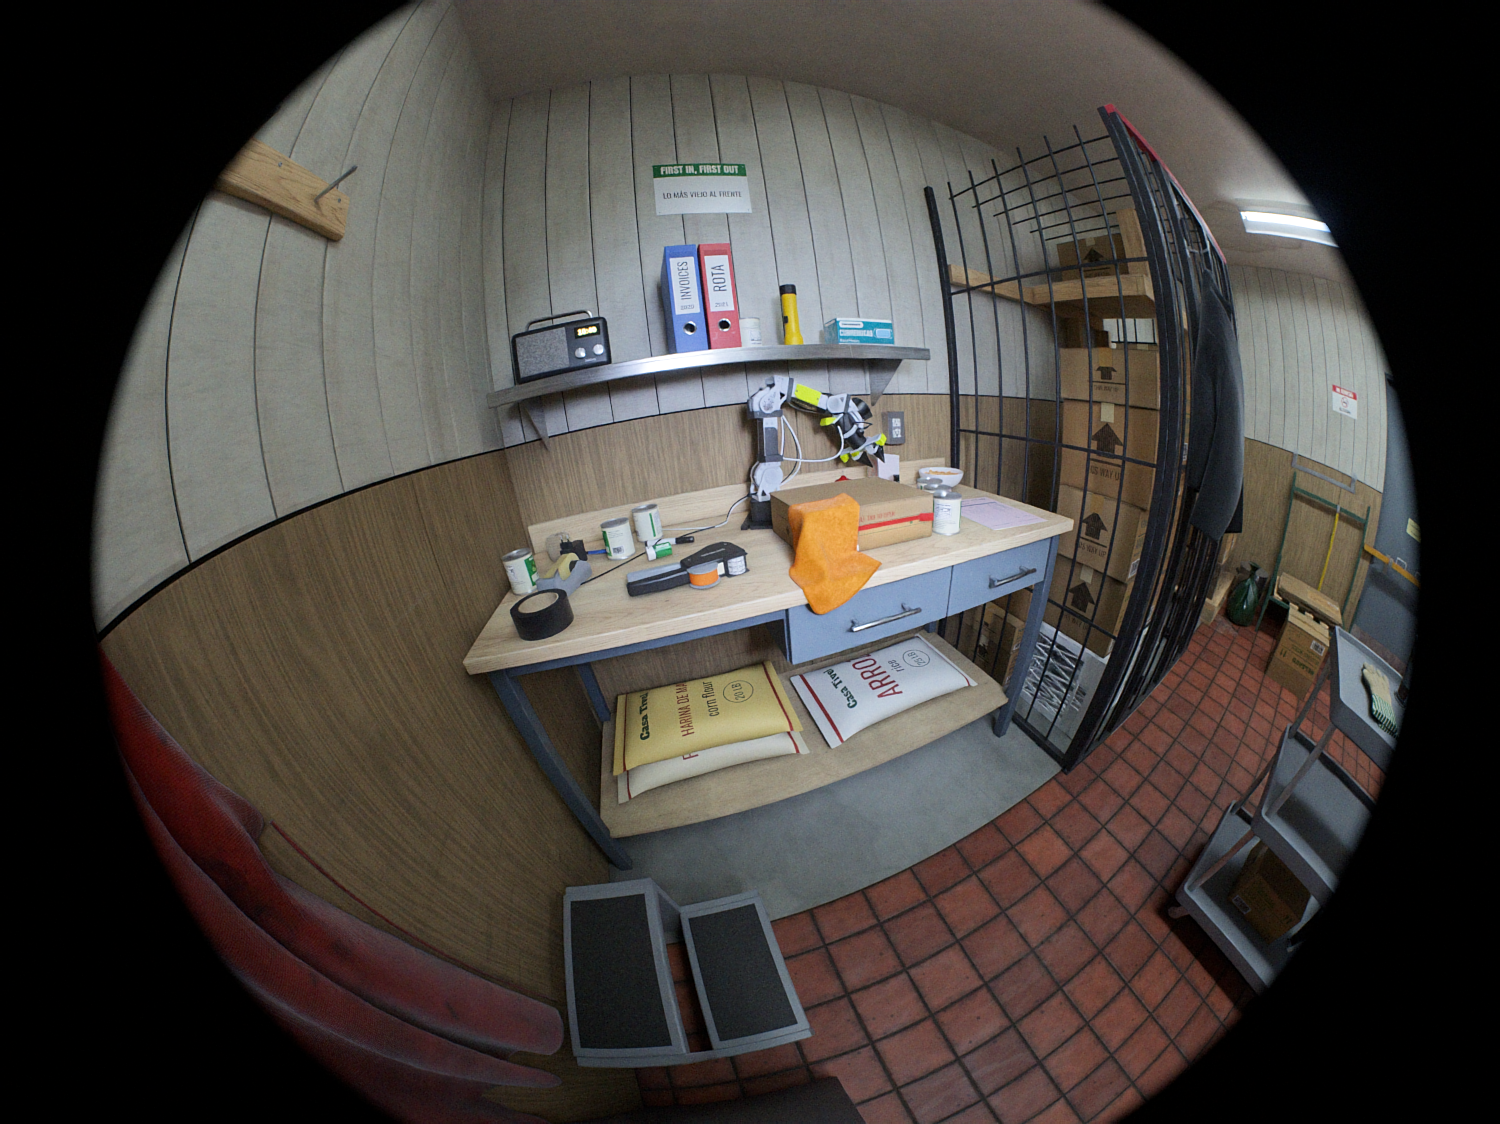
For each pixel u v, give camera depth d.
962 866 0.824
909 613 0.775
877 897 0.802
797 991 0.577
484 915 0.346
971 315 1.071
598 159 0.703
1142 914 0.414
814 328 1.105
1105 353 0.745
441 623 0.550
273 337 0.148
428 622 0.509
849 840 0.996
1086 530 0.999
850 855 0.947
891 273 1.085
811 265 1.020
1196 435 0.560
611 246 0.850
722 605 0.674
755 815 1.129
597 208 0.783
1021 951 0.517
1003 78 0.408
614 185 0.762
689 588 0.752
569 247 0.815
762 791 1.016
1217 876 0.281
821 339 1.125
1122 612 0.927
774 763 1.110
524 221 0.732
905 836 0.970
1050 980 0.398
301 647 0.223
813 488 0.971
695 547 0.971
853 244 1.017
